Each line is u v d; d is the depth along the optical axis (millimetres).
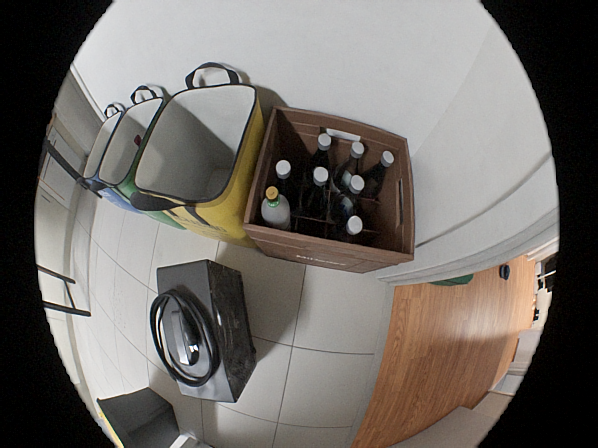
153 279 643
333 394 556
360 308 642
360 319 632
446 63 197
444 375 530
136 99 410
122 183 321
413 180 497
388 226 496
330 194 598
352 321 631
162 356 299
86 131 549
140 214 713
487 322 571
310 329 624
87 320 491
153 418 289
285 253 548
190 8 178
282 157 628
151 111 443
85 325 468
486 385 383
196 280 371
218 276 461
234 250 687
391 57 264
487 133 164
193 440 386
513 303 553
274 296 651
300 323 629
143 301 614
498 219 146
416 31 177
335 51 297
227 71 342
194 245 687
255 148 418
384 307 639
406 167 414
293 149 579
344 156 559
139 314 595
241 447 454
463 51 135
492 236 159
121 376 455
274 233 361
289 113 445
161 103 374
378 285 662
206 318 344
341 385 566
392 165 504
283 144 564
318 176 421
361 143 489
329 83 378
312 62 335
